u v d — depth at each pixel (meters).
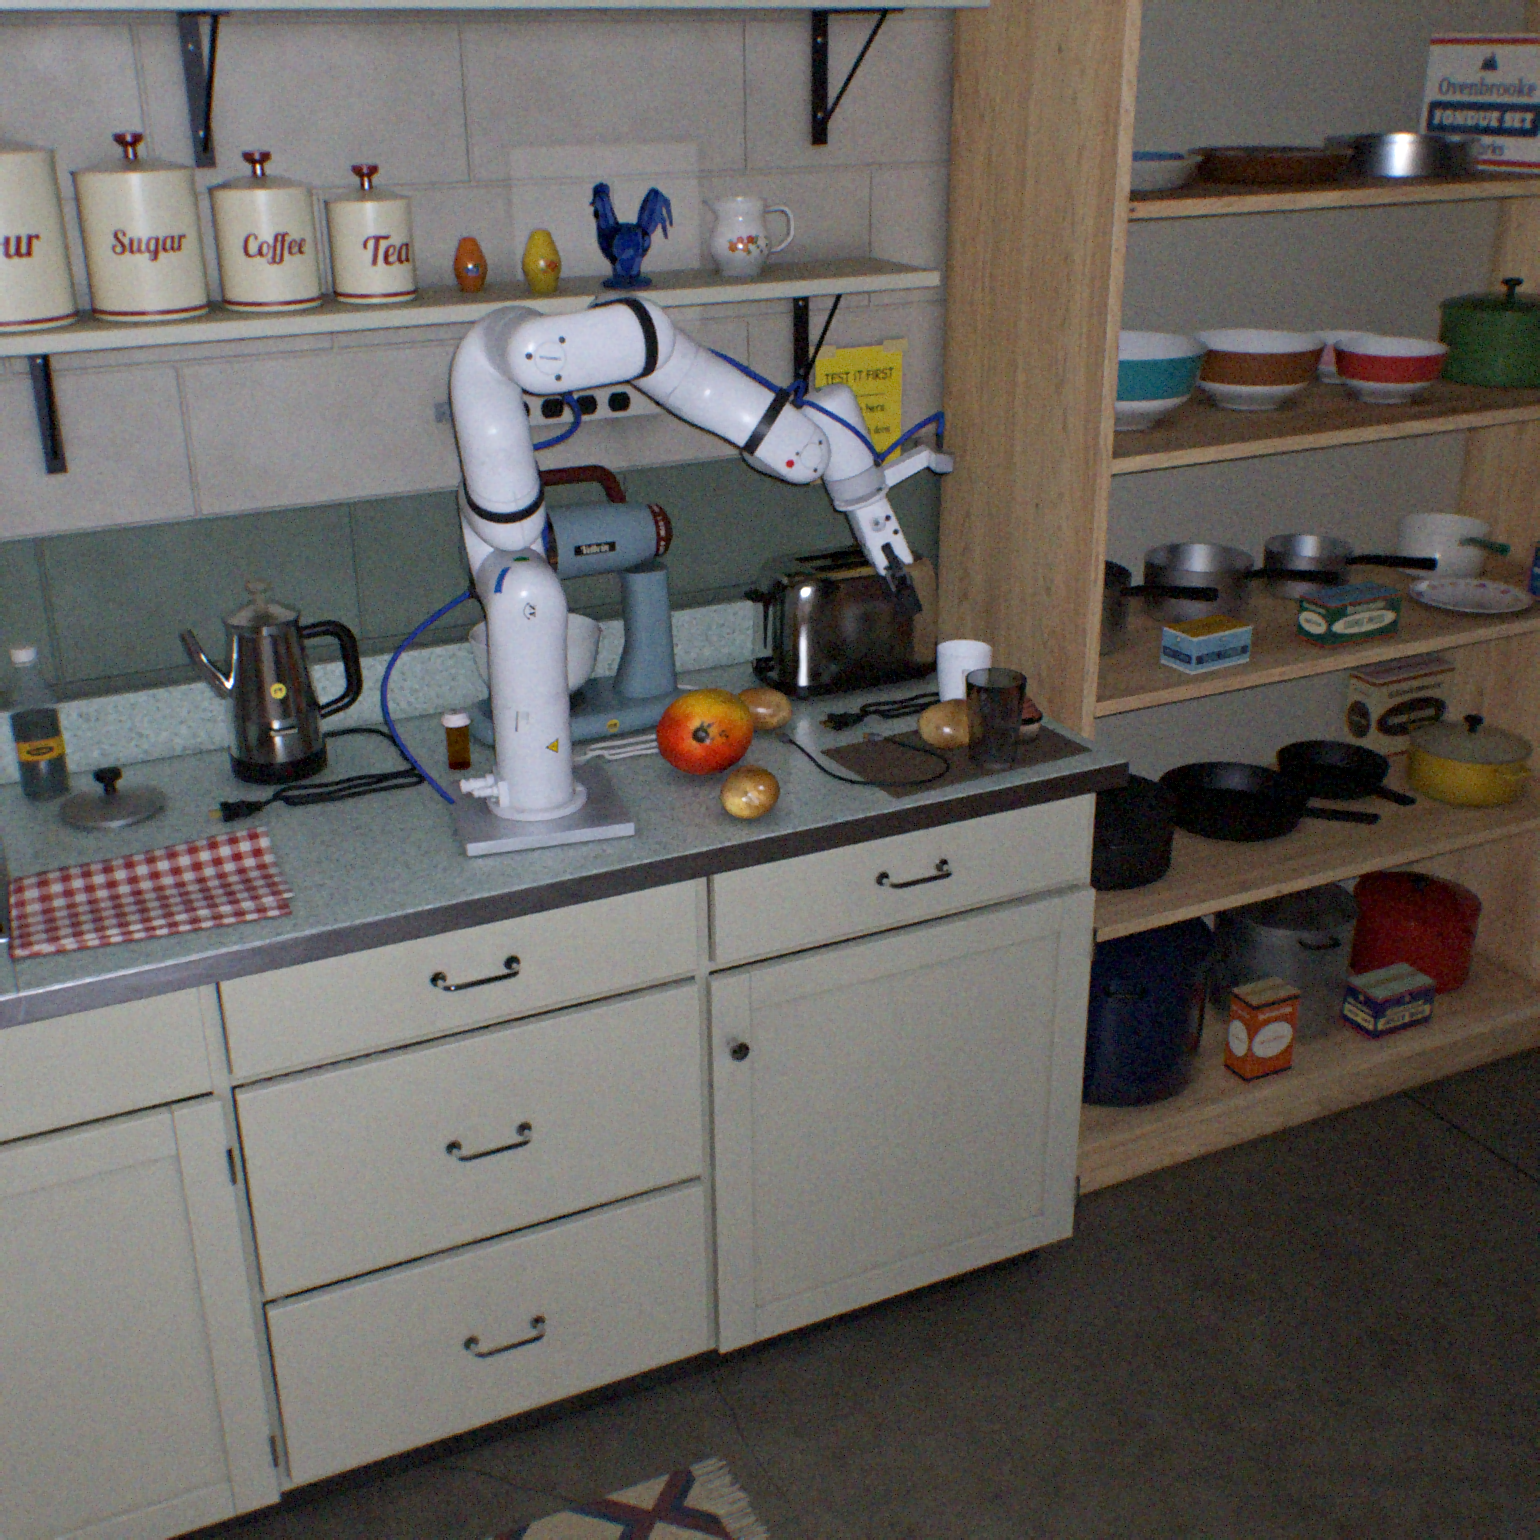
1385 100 2.972
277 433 2.378
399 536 2.500
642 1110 2.286
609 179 2.457
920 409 2.798
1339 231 3.023
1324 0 2.852
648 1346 2.427
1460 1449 2.454
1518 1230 2.899
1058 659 2.637
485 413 2.020
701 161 2.506
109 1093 1.979
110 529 2.326
